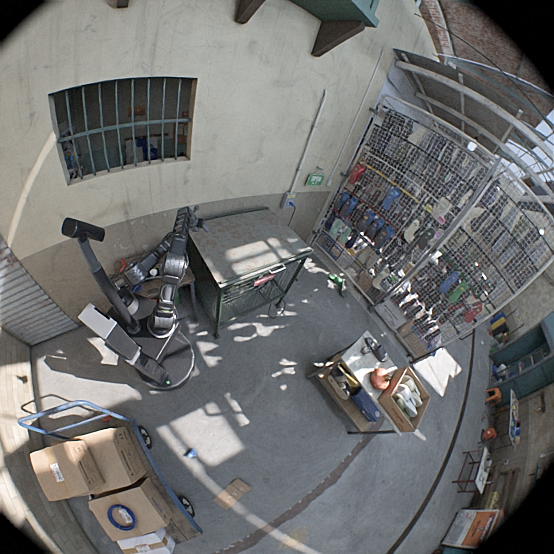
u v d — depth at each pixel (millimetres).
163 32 432
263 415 1594
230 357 1916
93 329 602
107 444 653
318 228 3492
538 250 595
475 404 1817
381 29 672
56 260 1015
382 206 2145
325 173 2166
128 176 1025
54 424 884
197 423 1417
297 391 1813
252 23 559
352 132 1795
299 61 902
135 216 1279
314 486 1153
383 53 938
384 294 2673
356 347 1442
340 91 1261
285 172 1826
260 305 1996
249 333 2142
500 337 2960
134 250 1492
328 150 1867
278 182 1888
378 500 988
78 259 1161
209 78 802
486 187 962
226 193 1647
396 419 1013
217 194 1600
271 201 2059
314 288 2809
